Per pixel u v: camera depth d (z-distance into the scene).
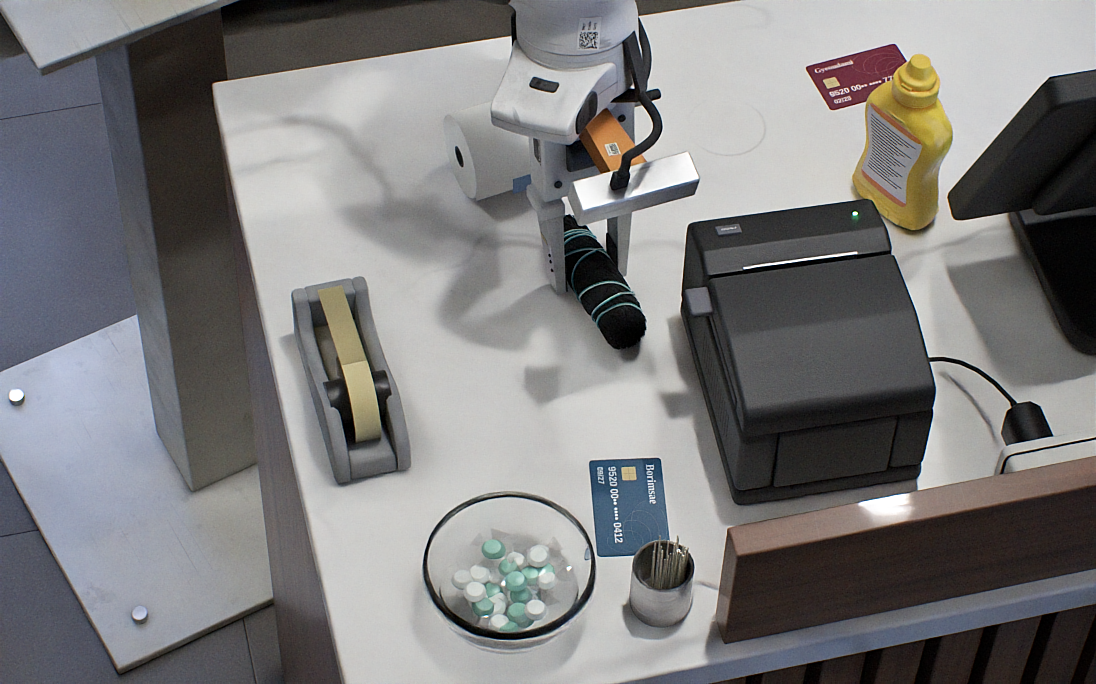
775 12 2.208
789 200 2.075
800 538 1.734
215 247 2.682
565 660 1.803
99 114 3.361
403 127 2.113
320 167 2.083
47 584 2.910
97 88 3.390
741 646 1.814
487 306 1.998
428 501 1.883
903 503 1.754
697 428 1.931
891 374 1.820
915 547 1.772
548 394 1.947
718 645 1.814
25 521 2.962
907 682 1.930
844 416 1.819
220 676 2.842
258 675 2.845
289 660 2.637
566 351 1.973
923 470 1.912
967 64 2.176
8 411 3.042
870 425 1.831
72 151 3.320
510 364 1.963
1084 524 1.805
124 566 2.912
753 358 1.819
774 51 2.179
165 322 2.733
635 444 1.920
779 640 1.817
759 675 1.877
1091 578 1.857
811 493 1.886
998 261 2.041
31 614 2.885
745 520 1.880
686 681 1.816
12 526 2.957
